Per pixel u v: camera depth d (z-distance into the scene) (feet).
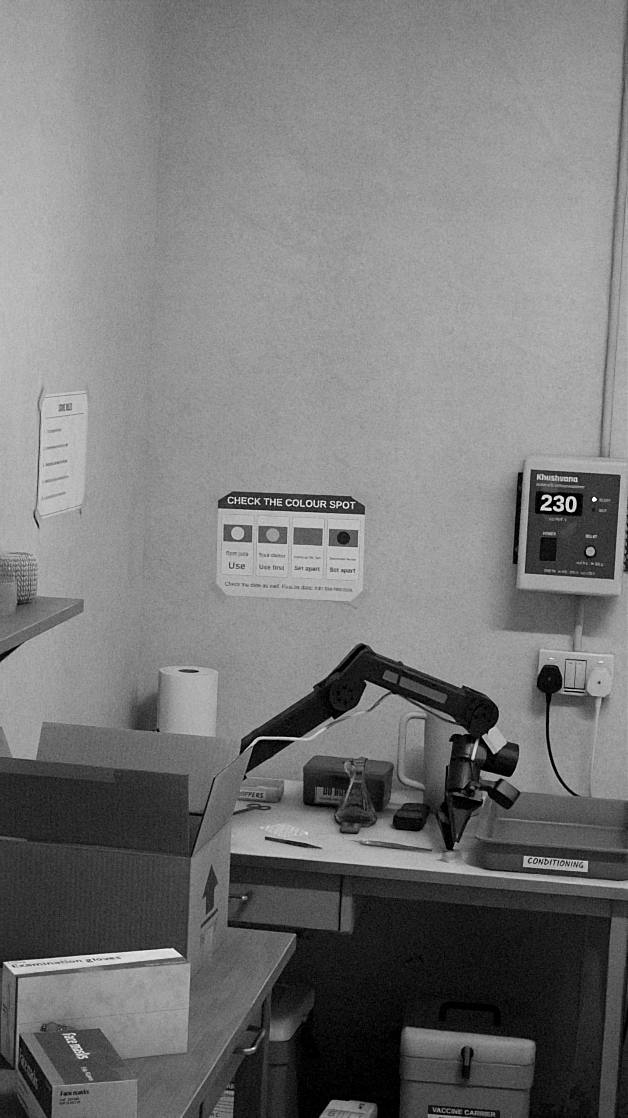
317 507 14.591
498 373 14.293
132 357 14.192
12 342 11.659
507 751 13.144
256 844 13.052
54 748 11.538
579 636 14.315
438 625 14.552
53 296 12.348
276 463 14.609
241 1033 10.152
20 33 11.437
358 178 14.298
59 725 11.579
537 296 14.193
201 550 14.764
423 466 14.446
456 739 13.175
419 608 14.560
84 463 13.196
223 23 14.329
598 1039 14.695
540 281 14.179
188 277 14.563
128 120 13.695
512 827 13.702
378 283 14.356
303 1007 13.803
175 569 14.810
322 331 14.454
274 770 14.856
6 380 11.601
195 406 14.656
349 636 14.662
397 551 14.540
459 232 14.229
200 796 11.317
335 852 12.954
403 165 14.240
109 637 14.095
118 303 13.755
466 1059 13.152
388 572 14.567
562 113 14.032
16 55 11.396
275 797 14.087
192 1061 9.587
